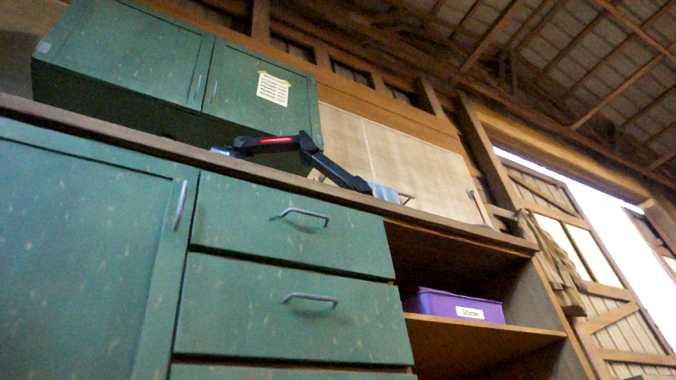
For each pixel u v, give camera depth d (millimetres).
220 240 886
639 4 5690
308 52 3507
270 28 3248
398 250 1476
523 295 1576
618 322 3501
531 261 1580
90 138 903
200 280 804
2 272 644
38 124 859
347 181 1389
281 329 828
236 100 1674
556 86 6693
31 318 626
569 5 5837
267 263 938
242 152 1450
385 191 2198
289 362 856
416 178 2637
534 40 6244
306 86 2030
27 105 839
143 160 908
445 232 1390
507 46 6268
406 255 1513
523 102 5953
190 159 984
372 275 1059
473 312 1329
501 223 3242
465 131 4000
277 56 2726
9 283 640
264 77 1886
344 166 2315
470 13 5349
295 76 2037
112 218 792
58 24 1419
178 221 824
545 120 4713
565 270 2683
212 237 880
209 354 727
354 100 2893
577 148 5977
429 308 1241
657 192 6097
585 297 3479
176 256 806
